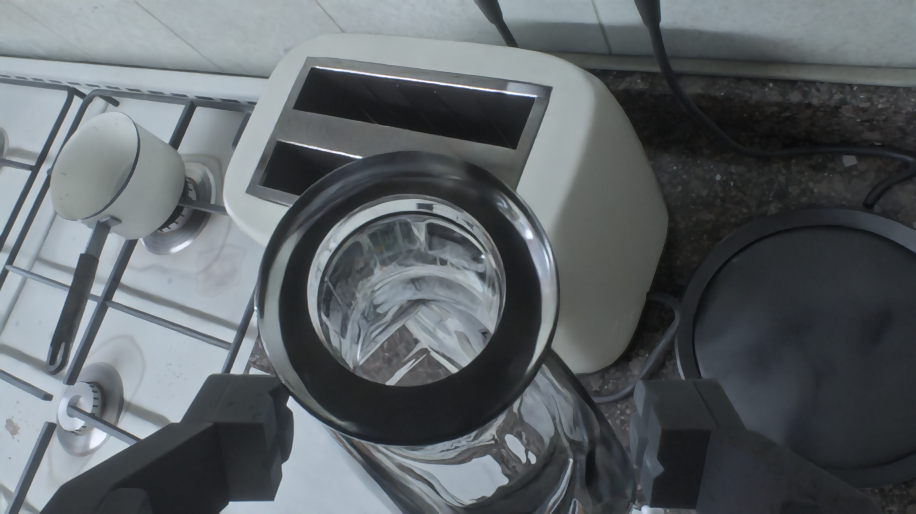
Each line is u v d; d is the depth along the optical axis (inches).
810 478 3.96
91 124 29.43
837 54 17.09
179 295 30.17
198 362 28.43
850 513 3.70
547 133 14.25
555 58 14.83
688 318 18.47
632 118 21.39
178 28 29.07
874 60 16.86
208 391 4.84
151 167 27.97
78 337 32.00
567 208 13.68
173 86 32.78
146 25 29.90
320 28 24.83
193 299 29.74
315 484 22.26
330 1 22.73
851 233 17.59
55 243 35.07
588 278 14.80
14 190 38.20
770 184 19.44
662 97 19.62
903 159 18.07
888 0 14.87
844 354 16.74
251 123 18.20
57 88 37.16
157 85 33.37
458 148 15.04
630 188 15.68
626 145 15.04
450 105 16.85
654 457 4.76
